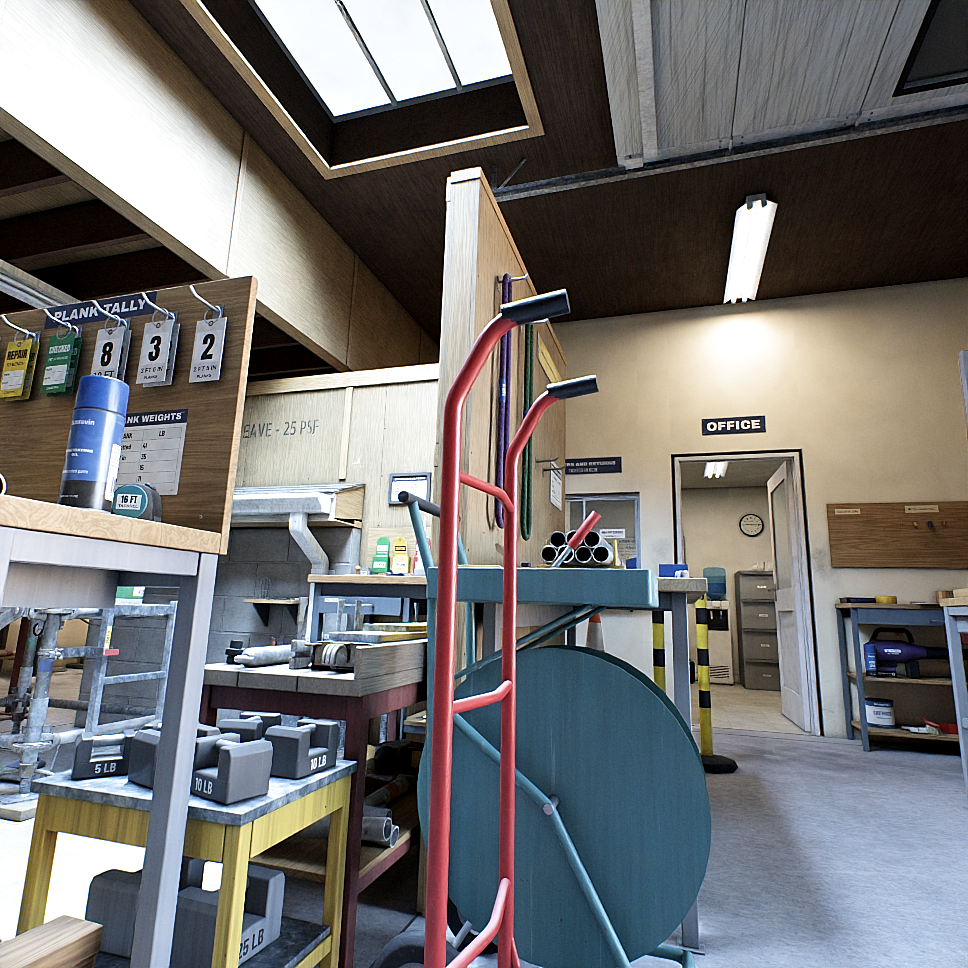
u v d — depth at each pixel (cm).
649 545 481.6
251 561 361.1
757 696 622.9
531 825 120.1
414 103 350.1
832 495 449.8
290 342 401.0
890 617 386.7
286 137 337.8
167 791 96.1
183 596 102.7
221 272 313.2
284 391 390.0
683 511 807.9
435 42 316.9
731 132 300.7
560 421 328.2
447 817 72.2
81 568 101.3
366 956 139.7
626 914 112.1
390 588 281.2
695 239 417.6
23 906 108.5
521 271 252.2
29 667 337.0
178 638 101.3
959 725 272.8
